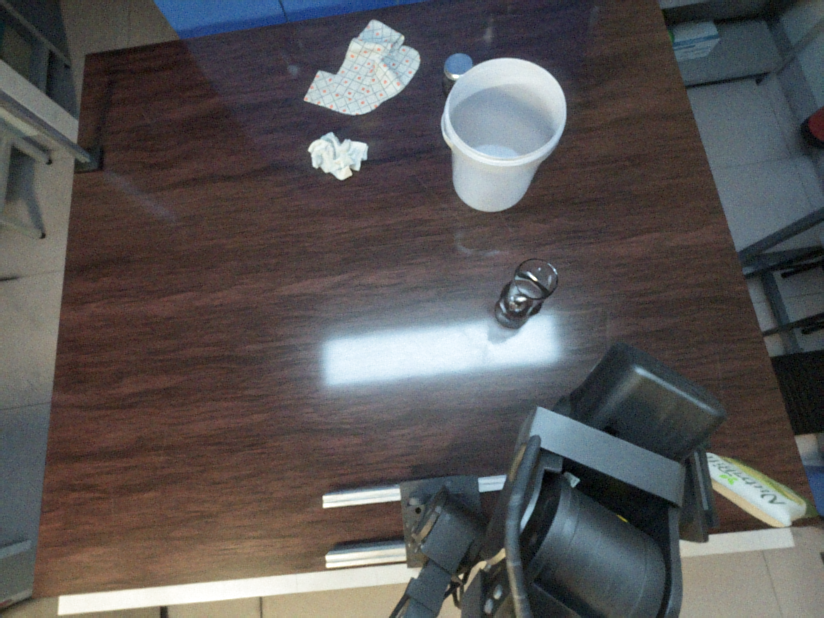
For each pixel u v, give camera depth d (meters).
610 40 0.874
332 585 0.677
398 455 0.713
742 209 1.607
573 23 0.891
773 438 0.677
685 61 1.661
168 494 0.726
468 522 0.496
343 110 0.880
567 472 0.222
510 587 0.169
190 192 0.863
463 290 0.772
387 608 1.381
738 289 0.736
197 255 0.829
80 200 0.878
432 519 0.490
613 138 0.822
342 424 0.732
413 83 0.885
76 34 2.059
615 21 0.884
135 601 0.693
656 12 0.882
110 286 0.827
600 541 0.176
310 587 0.679
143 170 0.884
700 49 1.613
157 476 0.735
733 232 1.589
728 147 1.671
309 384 0.753
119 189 0.878
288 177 0.855
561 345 0.736
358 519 0.695
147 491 0.730
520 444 0.228
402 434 0.721
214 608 1.419
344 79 0.895
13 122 1.730
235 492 0.719
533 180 0.813
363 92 0.884
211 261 0.824
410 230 0.808
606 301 0.748
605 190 0.798
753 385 0.698
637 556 0.176
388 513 0.693
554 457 0.204
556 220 0.791
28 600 0.996
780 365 1.384
